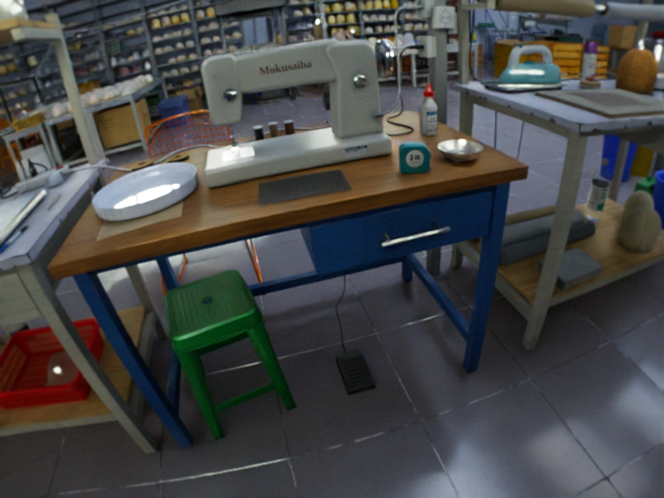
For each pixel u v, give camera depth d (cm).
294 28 758.0
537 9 108.0
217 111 84.4
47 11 589.4
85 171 107.9
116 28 684.5
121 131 435.4
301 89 698.4
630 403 102.1
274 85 85.1
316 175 88.5
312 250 86.0
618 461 87.2
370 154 94.6
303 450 107.8
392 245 88.7
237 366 139.3
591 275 132.5
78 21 657.6
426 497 91.0
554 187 242.8
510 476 91.8
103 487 96.0
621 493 79.6
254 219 73.4
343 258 87.0
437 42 119.6
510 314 147.4
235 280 111.8
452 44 586.6
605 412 101.9
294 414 119.4
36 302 71.4
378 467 100.8
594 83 118.8
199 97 606.0
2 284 67.3
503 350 132.1
